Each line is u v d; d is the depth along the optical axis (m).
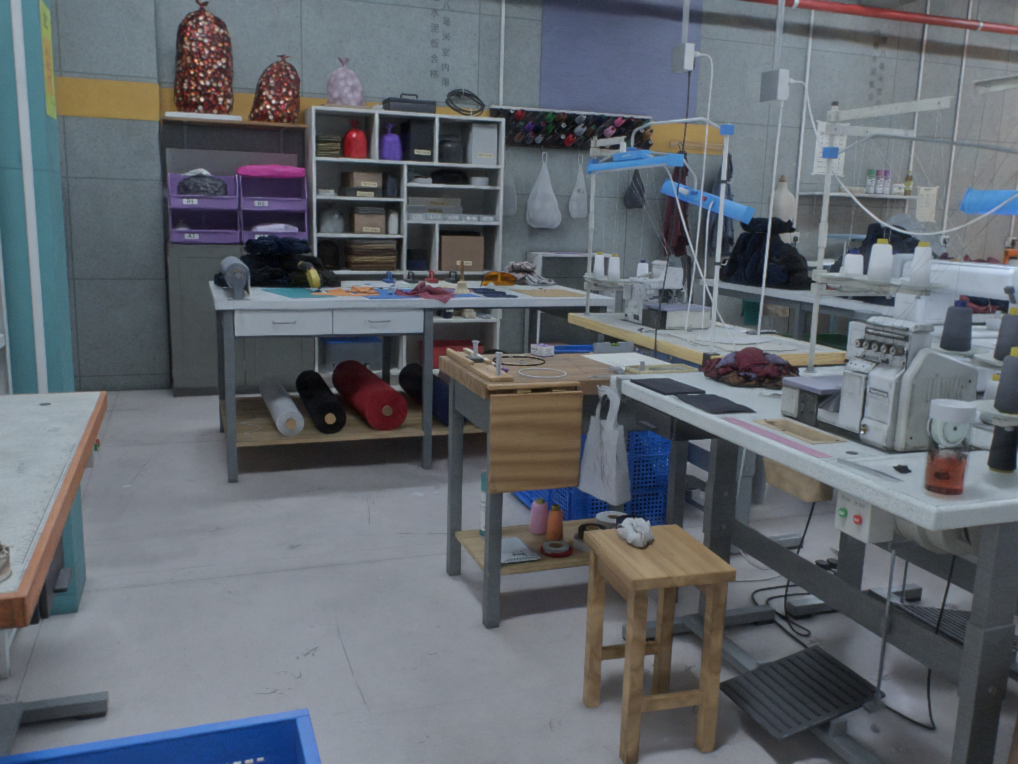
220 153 5.856
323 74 5.992
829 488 1.897
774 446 1.847
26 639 2.500
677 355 3.159
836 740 2.011
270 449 4.487
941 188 7.929
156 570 2.989
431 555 3.188
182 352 5.543
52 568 1.259
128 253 5.607
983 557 1.701
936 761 2.063
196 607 2.727
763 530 3.544
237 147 5.895
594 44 6.587
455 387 2.887
